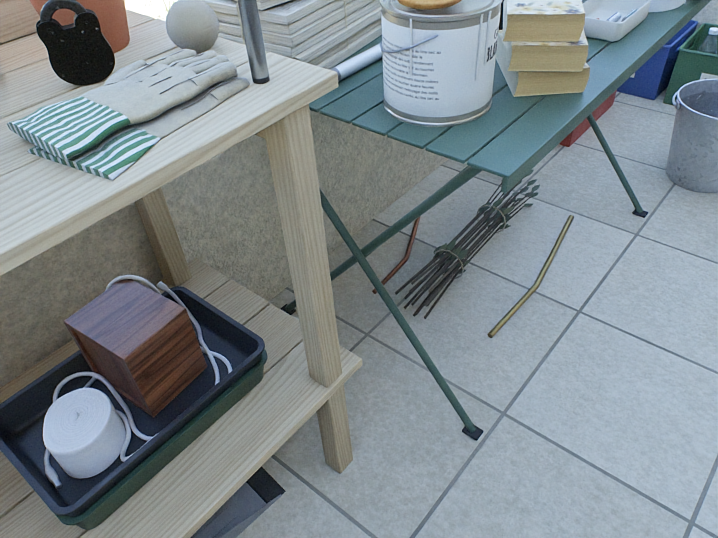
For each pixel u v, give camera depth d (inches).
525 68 34.76
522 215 73.33
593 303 61.39
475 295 63.31
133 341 35.12
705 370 54.28
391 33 31.77
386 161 71.59
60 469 35.81
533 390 53.72
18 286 41.22
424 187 79.25
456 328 59.92
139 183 21.96
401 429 51.48
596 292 62.56
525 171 31.80
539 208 74.20
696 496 45.59
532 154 31.00
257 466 37.07
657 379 53.84
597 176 78.69
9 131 25.41
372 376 55.99
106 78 29.11
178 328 37.07
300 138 28.26
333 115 35.67
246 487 48.12
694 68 87.04
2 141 24.76
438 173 81.61
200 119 25.21
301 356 43.07
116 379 38.60
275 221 59.87
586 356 56.27
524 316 60.60
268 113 25.65
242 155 52.69
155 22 34.86
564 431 50.41
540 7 33.88
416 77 32.19
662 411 51.32
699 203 72.96
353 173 67.19
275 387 41.10
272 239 60.64
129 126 24.46
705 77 86.78
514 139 32.23
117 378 38.30
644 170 79.06
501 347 57.71
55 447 33.60
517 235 70.46
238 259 57.81
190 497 35.38
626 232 69.66
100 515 33.83
